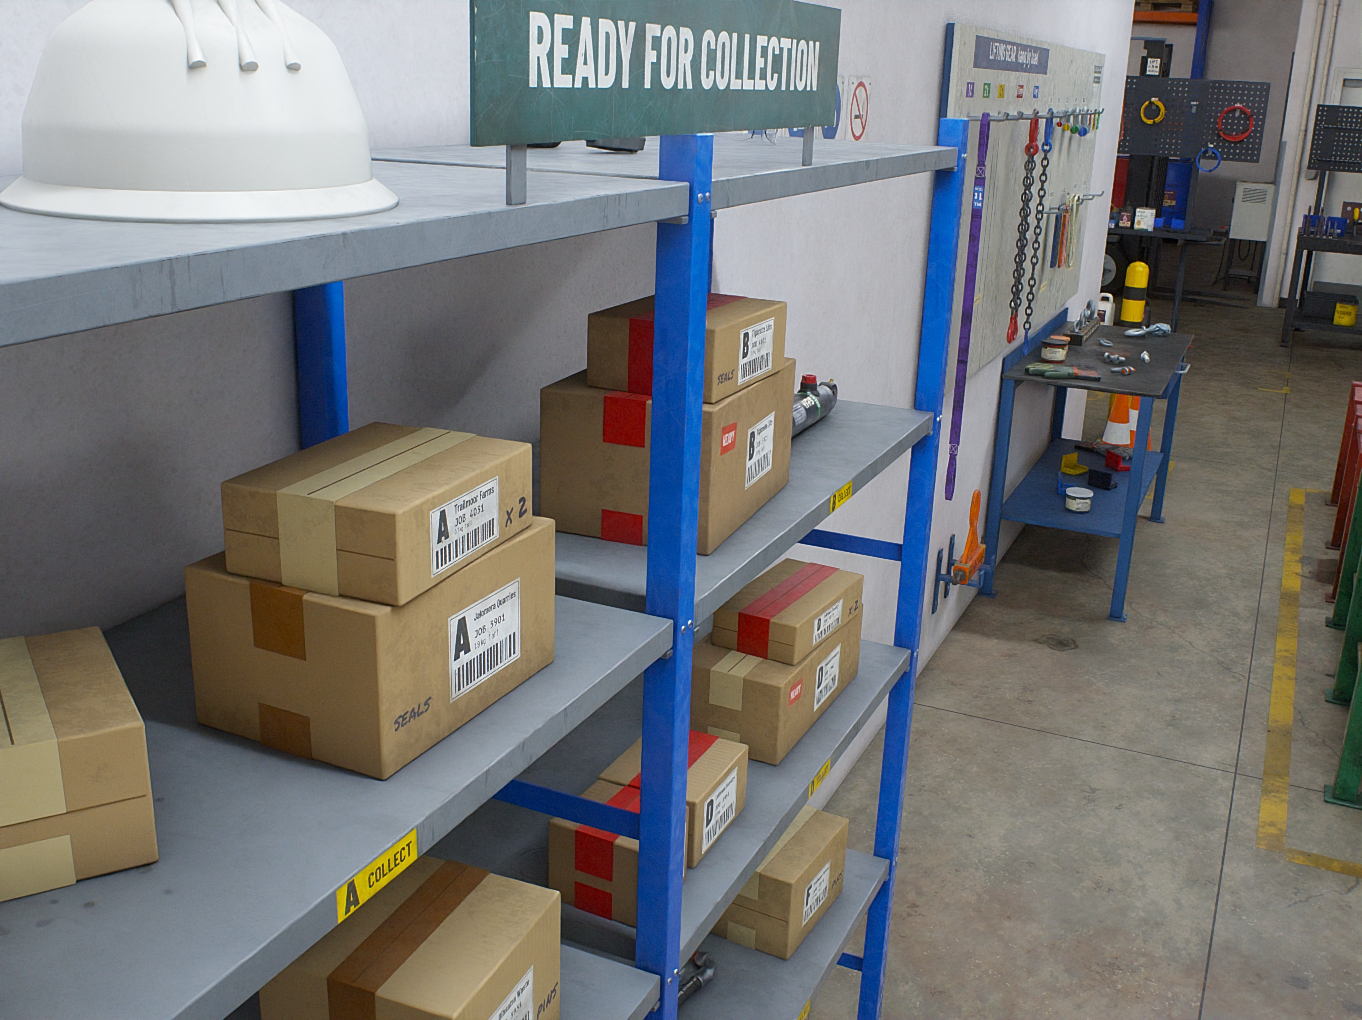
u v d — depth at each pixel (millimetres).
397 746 965
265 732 997
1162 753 3930
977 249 3698
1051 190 4960
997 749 3924
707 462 1398
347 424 1410
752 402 1498
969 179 3748
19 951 757
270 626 965
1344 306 10186
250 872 844
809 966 2045
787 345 2732
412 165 1221
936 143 3538
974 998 2844
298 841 880
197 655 1008
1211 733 4062
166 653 1149
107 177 763
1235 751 3954
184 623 1211
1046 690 4319
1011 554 5557
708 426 1387
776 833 1681
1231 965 2972
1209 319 11529
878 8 2919
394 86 1452
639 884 1370
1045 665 4505
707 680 1831
